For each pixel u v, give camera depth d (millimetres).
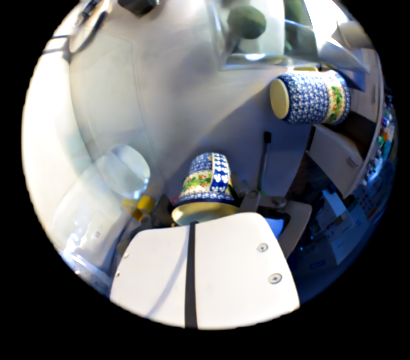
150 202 259
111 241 194
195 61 141
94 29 70
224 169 119
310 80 88
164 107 172
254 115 176
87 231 120
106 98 158
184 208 143
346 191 472
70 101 140
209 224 59
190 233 53
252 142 199
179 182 247
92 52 105
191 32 119
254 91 159
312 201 2018
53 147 88
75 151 169
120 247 52
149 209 240
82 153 196
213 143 200
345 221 855
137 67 139
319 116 99
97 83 141
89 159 223
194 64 143
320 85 84
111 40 105
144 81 151
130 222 347
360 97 305
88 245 90
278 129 186
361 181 379
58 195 74
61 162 112
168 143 201
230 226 52
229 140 197
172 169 229
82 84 134
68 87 120
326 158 841
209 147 204
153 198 278
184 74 150
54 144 92
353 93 378
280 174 237
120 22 88
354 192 1424
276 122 180
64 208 78
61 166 110
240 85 156
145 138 197
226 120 181
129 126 186
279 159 216
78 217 115
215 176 111
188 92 162
